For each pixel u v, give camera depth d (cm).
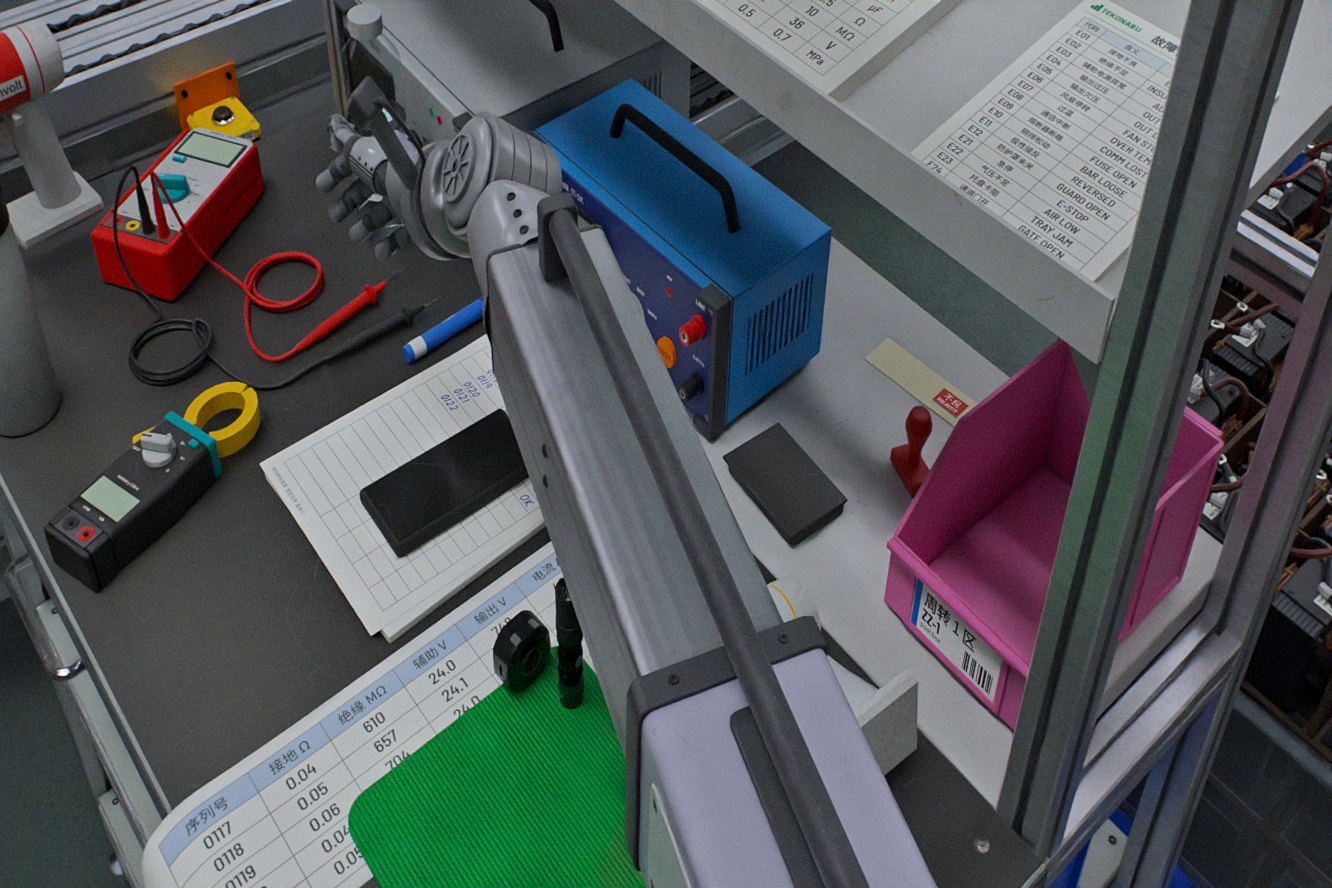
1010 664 98.7
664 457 61.2
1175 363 73.7
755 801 53.4
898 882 51.5
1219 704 117.3
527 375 71.0
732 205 120.8
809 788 50.4
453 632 107.8
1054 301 77.6
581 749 100.2
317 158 151.5
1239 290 183.6
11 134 128.8
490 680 104.7
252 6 182.3
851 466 121.3
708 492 65.2
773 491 116.6
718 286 116.6
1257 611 112.0
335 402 125.3
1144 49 89.8
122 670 104.8
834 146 88.5
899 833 52.8
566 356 71.2
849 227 281.6
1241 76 64.4
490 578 111.6
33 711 198.0
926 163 85.7
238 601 109.5
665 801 54.4
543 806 97.0
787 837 52.1
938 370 130.2
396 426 122.3
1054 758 91.4
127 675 104.5
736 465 118.6
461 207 84.2
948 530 112.7
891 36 92.5
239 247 140.4
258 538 114.0
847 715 56.2
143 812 136.6
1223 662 111.7
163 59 170.3
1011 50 92.1
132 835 168.4
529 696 103.3
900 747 97.2
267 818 96.4
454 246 90.3
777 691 53.1
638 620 60.0
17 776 190.9
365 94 85.0
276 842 95.2
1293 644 143.7
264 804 97.2
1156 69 88.4
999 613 109.3
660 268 120.0
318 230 142.7
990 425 109.7
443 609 109.3
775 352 124.3
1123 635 107.8
